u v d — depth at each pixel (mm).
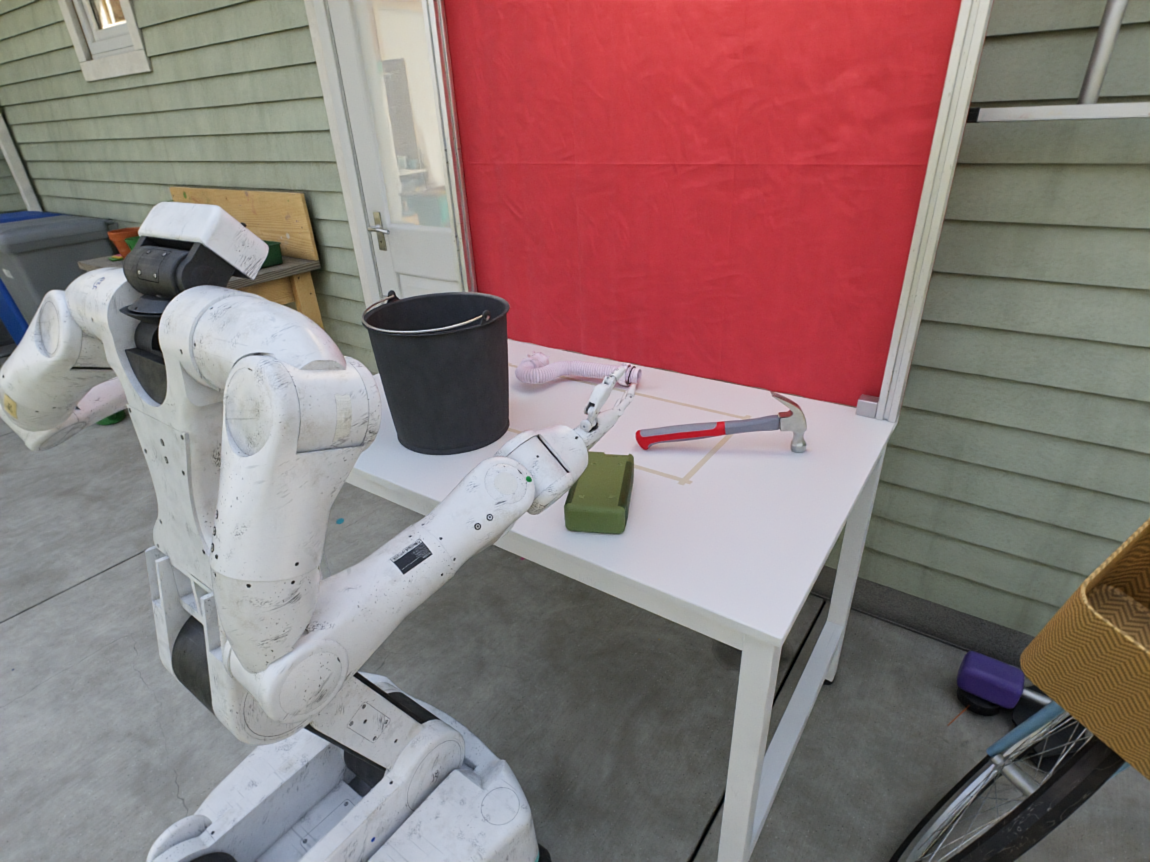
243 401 528
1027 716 1533
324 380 538
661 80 1345
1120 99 1170
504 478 774
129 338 700
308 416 519
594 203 1559
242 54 2599
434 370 1188
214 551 542
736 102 1279
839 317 1335
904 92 1115
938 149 1084
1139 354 1303
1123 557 843
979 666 1557
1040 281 1352
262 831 1035
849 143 1193
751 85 1251
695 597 887
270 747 1181
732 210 1375
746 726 933
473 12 1536
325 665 610
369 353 2948
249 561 531
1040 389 1431
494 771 1128
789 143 1256
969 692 1580
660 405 1452
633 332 1653
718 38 1248
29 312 3793
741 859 1078
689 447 1270
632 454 1256
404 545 702
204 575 731
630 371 1514
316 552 569
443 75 1616
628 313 1637
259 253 672
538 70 1498
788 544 981
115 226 3832
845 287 1303
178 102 3020
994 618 1701
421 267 2478
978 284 1418
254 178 2908
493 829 1026
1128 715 714
